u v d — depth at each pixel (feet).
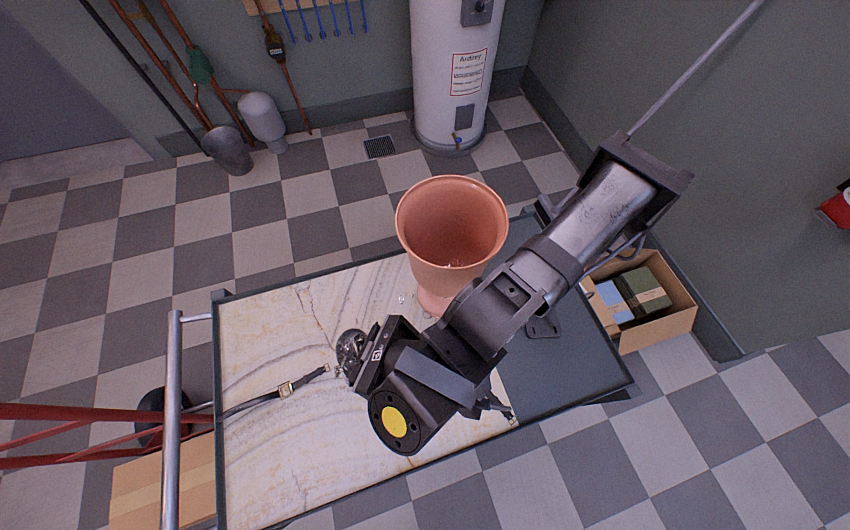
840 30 2.991
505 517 4.145
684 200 4.903
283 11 5.155
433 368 0.866
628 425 4.670
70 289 5.414
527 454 4.472
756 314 4.375
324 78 6.469
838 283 3.493
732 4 3.695
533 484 4.314
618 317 4.998
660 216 1.059
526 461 4.434
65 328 5.113
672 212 5.151
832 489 4.372
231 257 5.761
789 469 4.467
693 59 4.242
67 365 4.860
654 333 4.704
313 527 4.052
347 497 1.809
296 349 2.220
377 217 6.235
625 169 1.041
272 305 2.361
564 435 4.592
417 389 0.841
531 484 4.314
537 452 4.486
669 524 4.153
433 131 6.589
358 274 2.492
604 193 1.028
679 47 4.365
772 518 4.208
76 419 2.006
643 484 4.344
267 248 5.863
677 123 4.678
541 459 4.449
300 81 6.369
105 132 6.774
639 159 1.035
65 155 6.762
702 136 4.401
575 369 2.207
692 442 4.590
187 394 4.717
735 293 4.564
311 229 6.072
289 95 6.531
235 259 5.745
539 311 1.058
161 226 6.022
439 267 1.445
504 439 4.550
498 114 7.678
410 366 0.856
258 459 1.921
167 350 2.076
